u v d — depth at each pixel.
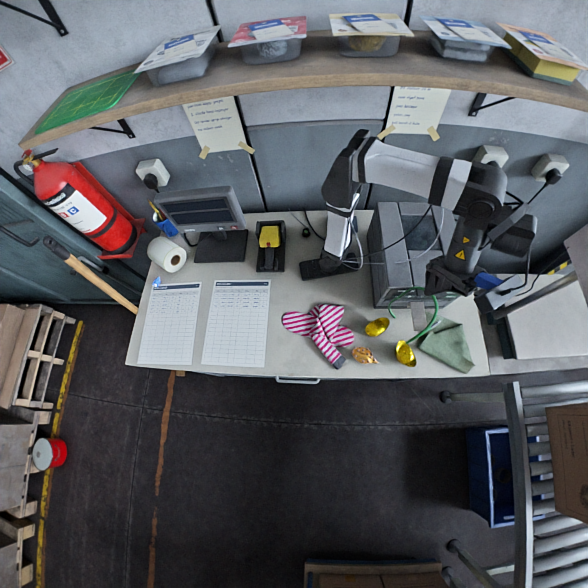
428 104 0.532
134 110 0.367
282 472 1.313
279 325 0.762
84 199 0.707
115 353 1.698
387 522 1.149
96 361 1.688
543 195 0.740
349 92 0.530
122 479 1.354
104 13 0.350
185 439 1.429
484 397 0.991
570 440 0.626
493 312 0.962
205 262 0.876
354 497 1.222
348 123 0.610
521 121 0.520
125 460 1.401
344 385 1.466
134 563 1.144
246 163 0.750
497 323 0.956
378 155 0.361
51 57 0.405
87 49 0.409
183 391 1.547
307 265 0.821
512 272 1.302
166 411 1.506
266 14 0.385
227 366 0.729
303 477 1.292
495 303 0.341
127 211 0.968
